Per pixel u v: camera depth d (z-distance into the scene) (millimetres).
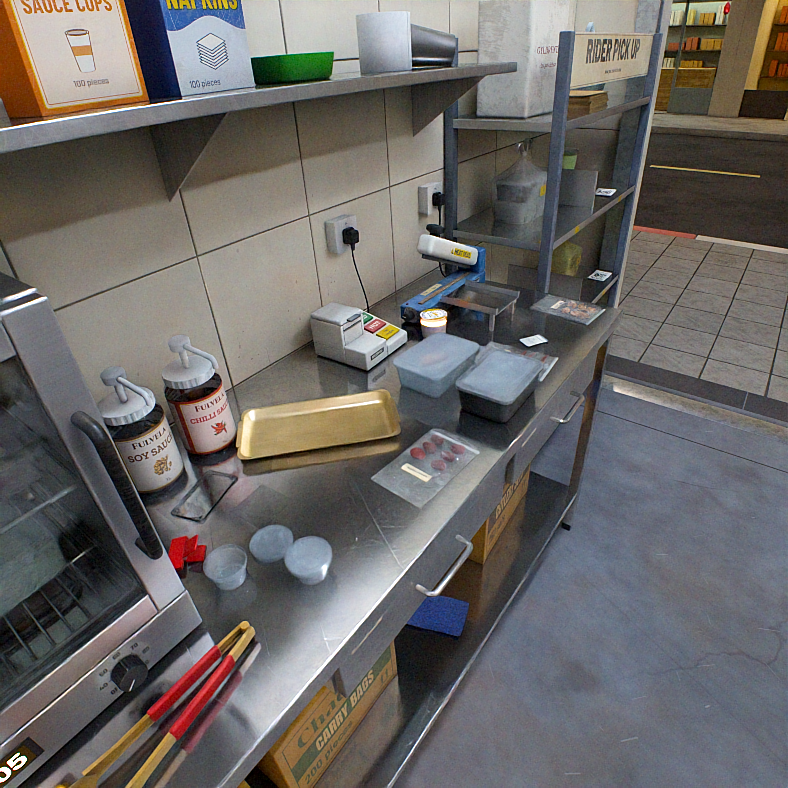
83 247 801
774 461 2050
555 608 1580
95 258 821
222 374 1107
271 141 1023
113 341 889
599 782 1185
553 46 1371
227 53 711
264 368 1204
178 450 892
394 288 1522
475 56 1487
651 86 1808
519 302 1424
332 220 1211
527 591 1636
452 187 1544
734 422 2267
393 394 1083
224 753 533
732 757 1202
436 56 1093
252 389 1130
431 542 760
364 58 976
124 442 792
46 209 742
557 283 1966
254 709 571
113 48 592
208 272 1002
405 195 1427
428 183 1484
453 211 1587
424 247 1263
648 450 2154
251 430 999
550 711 1330
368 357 1145
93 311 845
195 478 899
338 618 662
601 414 2377
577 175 1726
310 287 1241
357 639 658
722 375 2589
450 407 1034
